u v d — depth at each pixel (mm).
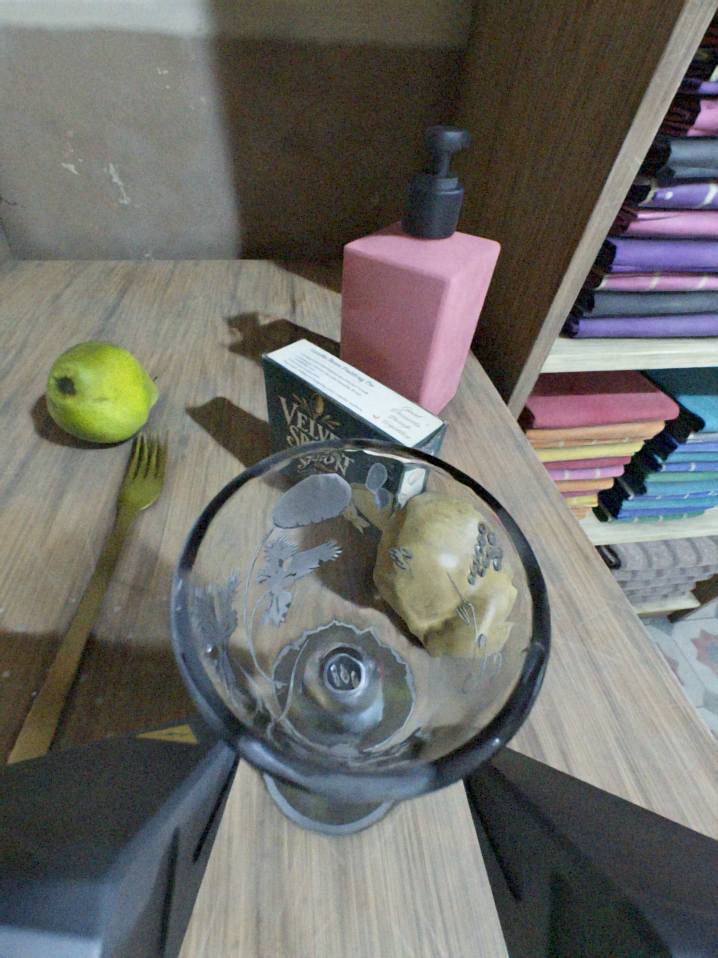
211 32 417
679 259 330
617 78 250
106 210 522
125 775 50
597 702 191
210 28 415
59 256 555
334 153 505
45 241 540
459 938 139
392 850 154
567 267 305
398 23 428
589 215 280
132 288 474
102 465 282
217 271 517
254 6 407
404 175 531
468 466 295
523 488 282
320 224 563
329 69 448
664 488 602
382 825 158
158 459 288
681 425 538
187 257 575
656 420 499
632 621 219
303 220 557
